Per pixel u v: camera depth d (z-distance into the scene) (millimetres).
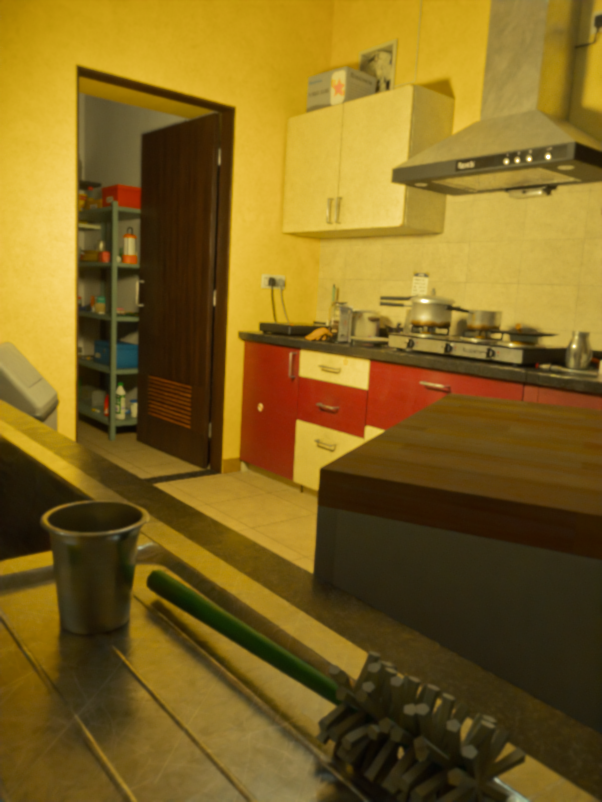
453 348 2796
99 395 5212
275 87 3786
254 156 3769
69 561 443
